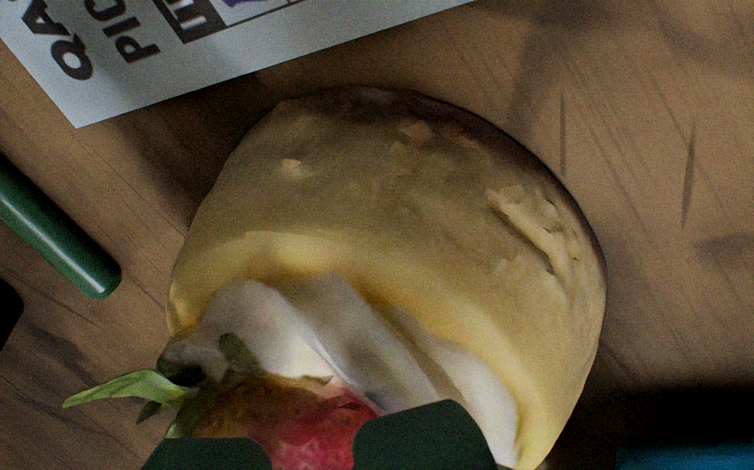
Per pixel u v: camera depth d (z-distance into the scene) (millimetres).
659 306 187
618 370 204
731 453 185
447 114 169
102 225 231
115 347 270
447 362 153
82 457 330
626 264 182
